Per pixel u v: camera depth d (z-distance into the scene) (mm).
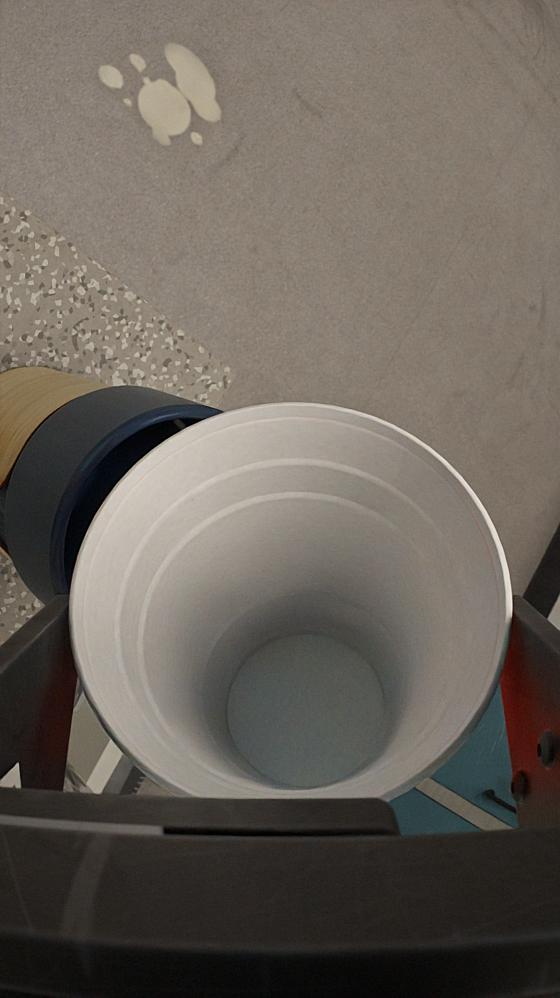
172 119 1271
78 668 145
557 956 58
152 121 1250
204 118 1308
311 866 69
